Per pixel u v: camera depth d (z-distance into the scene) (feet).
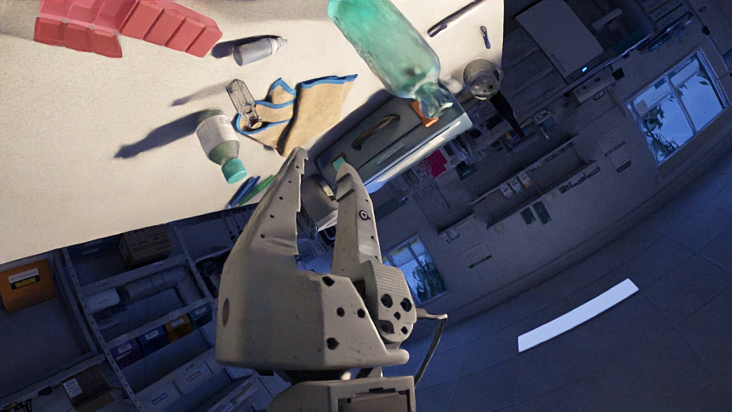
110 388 3.510
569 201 9.578
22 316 3.326
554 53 7.431
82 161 0.803
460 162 9.517
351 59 1.365
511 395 5.908
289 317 0.285
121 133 0.854
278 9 0.823
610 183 8.835
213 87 0.991
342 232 0.470
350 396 0.232
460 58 2.068
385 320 0.344
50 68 0.442
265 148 1.747
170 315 5.384
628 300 5.853
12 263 2.847
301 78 1.290
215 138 1.052
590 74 7.029
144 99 0.805
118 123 0.804
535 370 6.204
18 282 2.903
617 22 7.530
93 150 0.808
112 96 0.691
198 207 1.906
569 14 6.935
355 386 0.240
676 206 7.231
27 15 0.283
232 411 5.835
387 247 12.640
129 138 0.907
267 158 1.897
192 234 8.425
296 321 0.284
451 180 11.144
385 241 12.633
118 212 1.264
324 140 2.197
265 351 0.264
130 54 0.616
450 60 2.013
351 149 2.266
